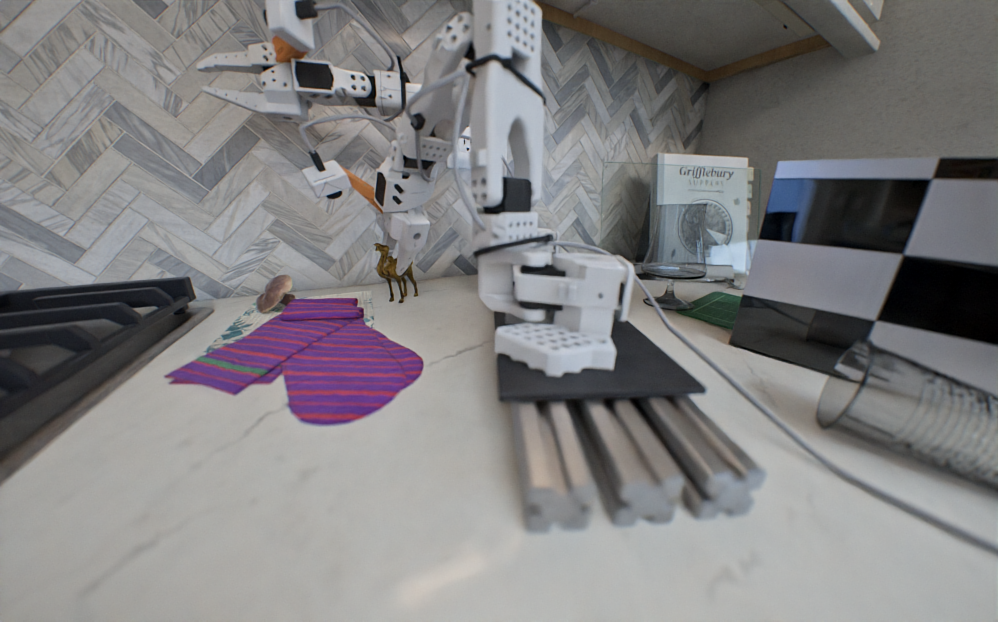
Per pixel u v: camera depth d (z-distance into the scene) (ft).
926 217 0.642
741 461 0.430
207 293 1.333
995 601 0.311
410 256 1.202
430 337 1.036
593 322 0.681
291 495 0.462
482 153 0.634
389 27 1.348
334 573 0.363
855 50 1.561
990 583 0.330
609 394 0.571
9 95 0.894
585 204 2.181
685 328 1.160
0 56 0.859
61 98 0.956
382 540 0.404
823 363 0.835
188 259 1.264
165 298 0.981
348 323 1.077
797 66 1.889
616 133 2.121
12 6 0.839
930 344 0.673
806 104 1.880
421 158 0.951
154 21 1.011
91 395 0.633
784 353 0.901
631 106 2.113
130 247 1.163
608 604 0.339
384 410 0.667
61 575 0.329
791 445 0.579
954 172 0.597
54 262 1.066
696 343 1.032
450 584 0.357
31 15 0.865
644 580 0.363
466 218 1.799
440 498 0.469
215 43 1.107
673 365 0.665
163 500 0.437
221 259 1.320
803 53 1.826
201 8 1.056
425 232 1.144
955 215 0.608
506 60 0.591
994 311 0.589
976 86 1.260
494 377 0.807
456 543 0.404
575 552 0.396
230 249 1.325
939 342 0.661
